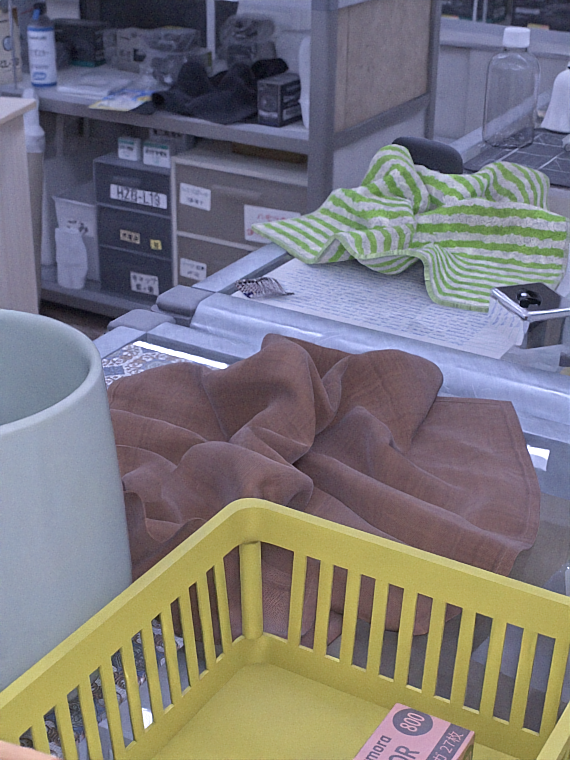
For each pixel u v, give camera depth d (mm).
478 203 1097
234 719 563
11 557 492
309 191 2762
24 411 603
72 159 3408
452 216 1106
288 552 655
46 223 3382
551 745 434
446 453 793
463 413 841
